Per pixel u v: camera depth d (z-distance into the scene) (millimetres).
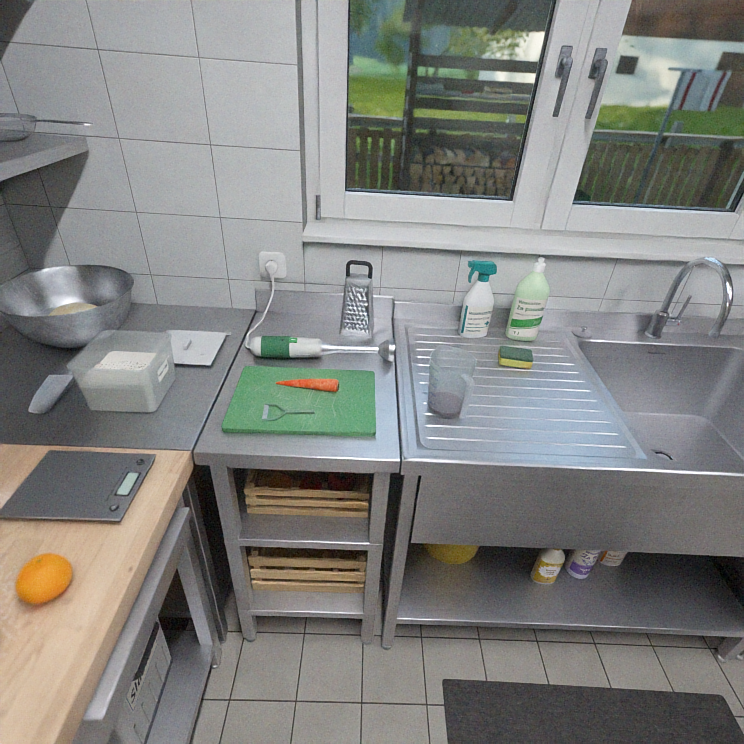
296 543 1273
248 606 1451
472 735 1398
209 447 1050
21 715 629
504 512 1157
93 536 851
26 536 845
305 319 1564
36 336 1236
